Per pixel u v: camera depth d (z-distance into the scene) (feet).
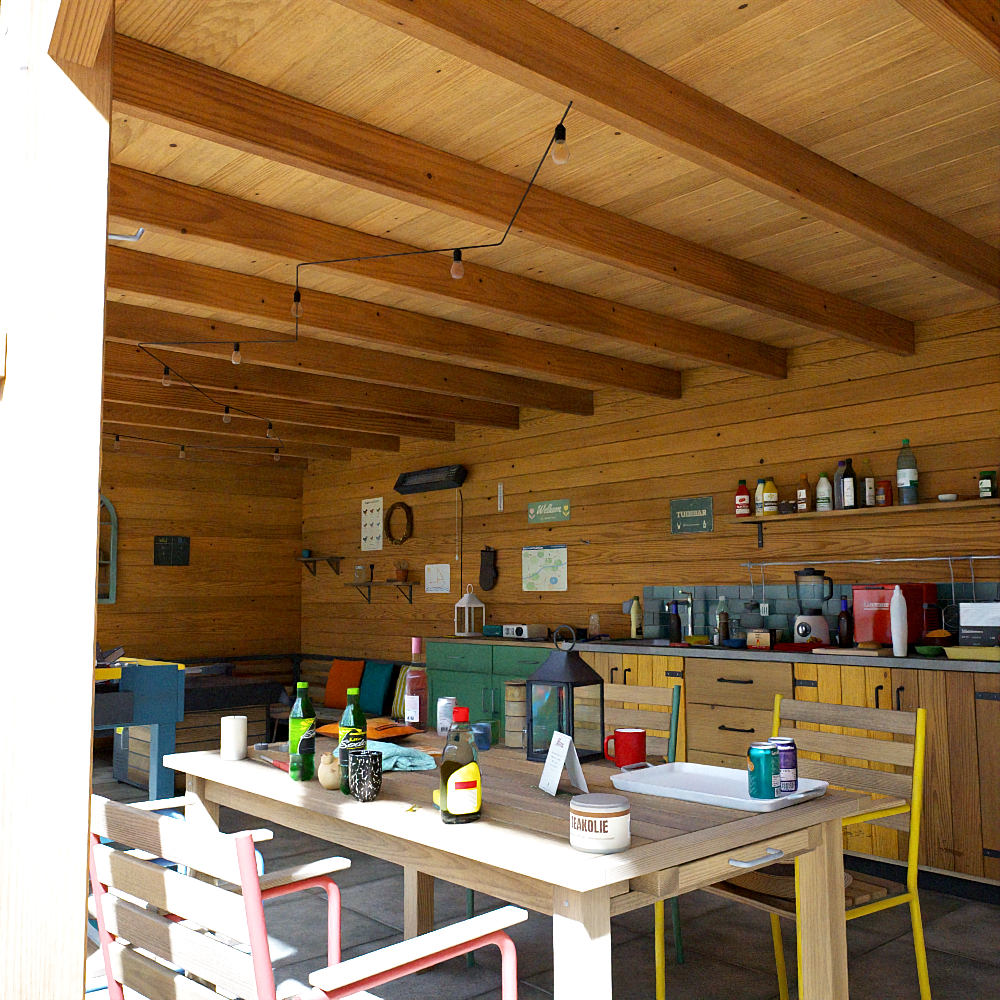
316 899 12.826
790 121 8.894
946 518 15.019
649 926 11.696
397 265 11.823
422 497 24.886
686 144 8.169
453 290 12.371
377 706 24.441
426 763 8.236
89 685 4.272
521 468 22.199
